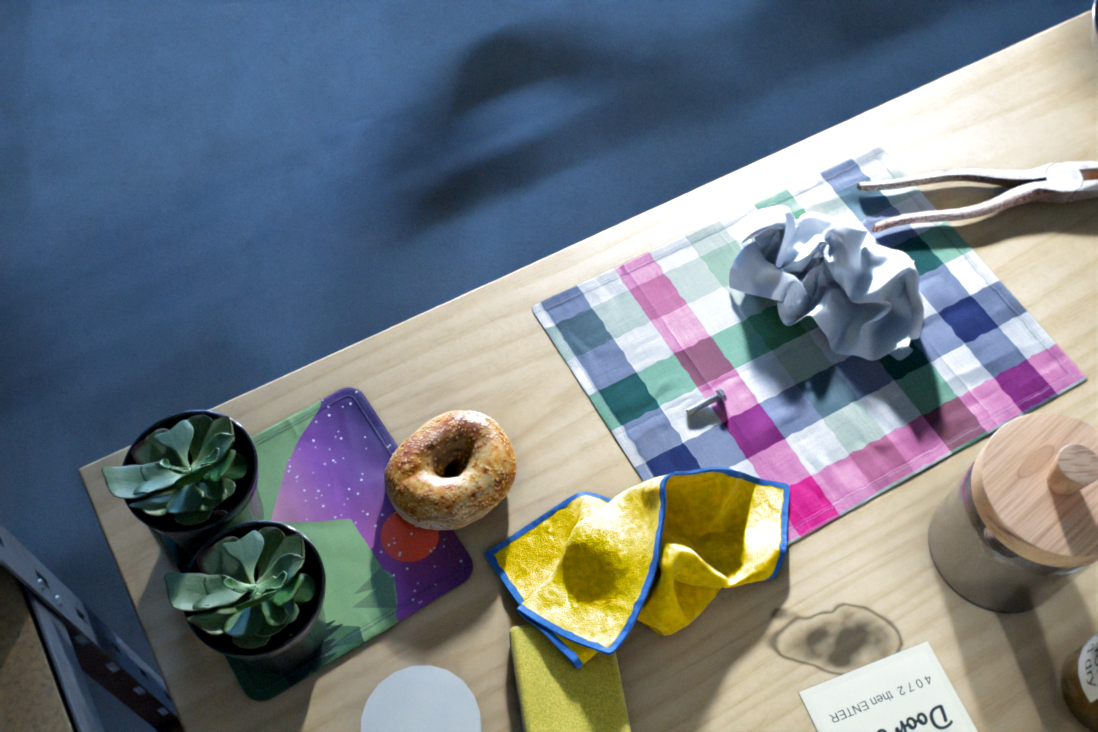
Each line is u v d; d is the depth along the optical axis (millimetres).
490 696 800
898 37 2320
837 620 827
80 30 2314
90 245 2069
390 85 2251
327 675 806
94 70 2264
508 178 2146
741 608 830
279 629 721
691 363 924
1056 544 727
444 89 2248
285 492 868
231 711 794
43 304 2010
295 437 889
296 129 2198
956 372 922
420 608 828
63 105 2222
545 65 2279
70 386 1934
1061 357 929
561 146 2183
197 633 726
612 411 903
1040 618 828
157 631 819
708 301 952
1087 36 1096
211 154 2168
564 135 2195
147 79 2254
